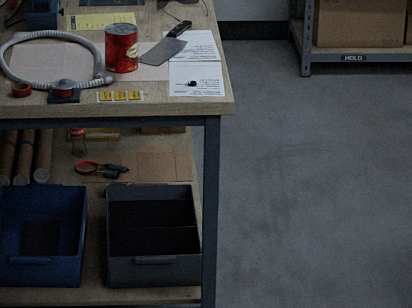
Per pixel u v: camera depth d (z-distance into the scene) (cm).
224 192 411.4
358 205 404.5
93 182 365.6
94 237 336.3
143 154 383.5
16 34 308.3
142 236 323.5
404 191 414.1
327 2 495.2
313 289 356.7
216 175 285.8
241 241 381.7
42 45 302.6
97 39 307.1
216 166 284.5
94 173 369.4
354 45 506.5
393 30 504.6
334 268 367.6
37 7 312.5
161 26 316.5
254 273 364.5
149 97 274.0
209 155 282.9
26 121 275.7
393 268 367.9
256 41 542.6
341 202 406.2
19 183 361.3
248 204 403.9
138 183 366.2
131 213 338.2
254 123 462.5
